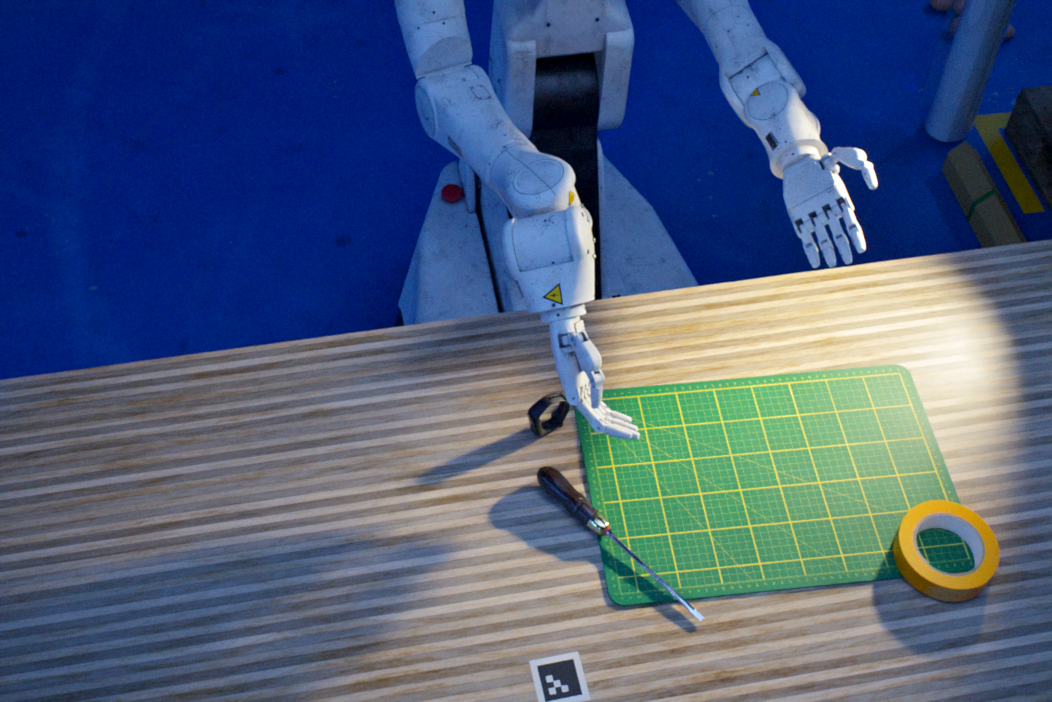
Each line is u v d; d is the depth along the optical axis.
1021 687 1.549
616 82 2.161
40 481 1.706
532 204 1.666
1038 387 1.824
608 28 2.085
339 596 1.610
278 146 3.247
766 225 3.104
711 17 2.072
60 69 3.414
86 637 1.571
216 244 3.041
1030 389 1.822
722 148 3.265
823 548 1.658
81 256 3.012
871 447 1.754
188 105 3.335
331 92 3.373
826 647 1.577
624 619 1.596
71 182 3.159
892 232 3.096
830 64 3.471
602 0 2.032
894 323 1.892
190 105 3.335
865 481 1.721
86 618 1.587
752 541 1.663
